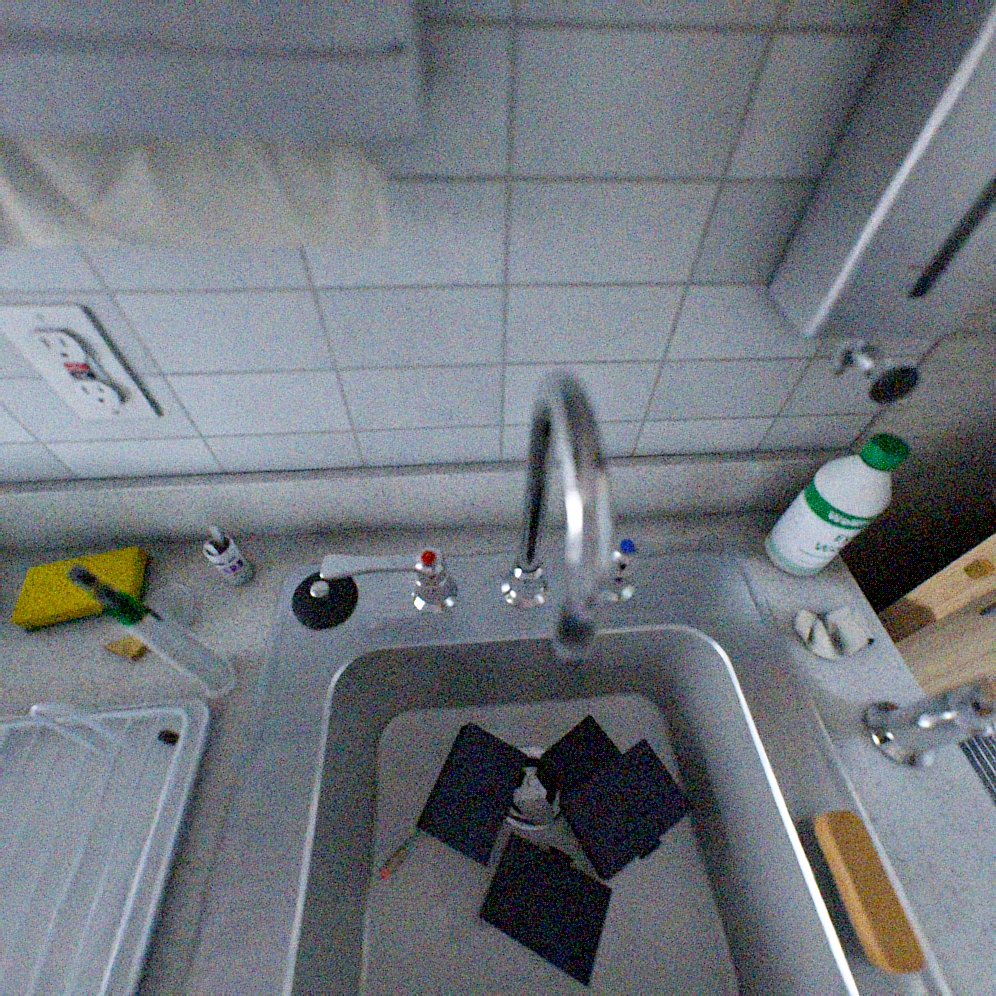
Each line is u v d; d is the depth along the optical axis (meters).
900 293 0.333
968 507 0.712
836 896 0.389
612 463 0.549
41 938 0.357
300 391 0.448
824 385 0.498
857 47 0.289
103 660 0.489
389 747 0.619
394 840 0.557
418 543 0.592
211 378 0.428
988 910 0.389
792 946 0.415
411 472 0.531
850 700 0.489
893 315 0.346
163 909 0.372
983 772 1.276
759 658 0.511
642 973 0.495
